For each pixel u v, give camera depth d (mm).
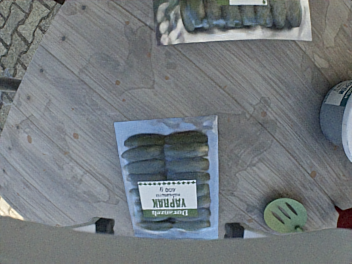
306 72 235
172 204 267
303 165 270
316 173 271
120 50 252
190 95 259
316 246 65
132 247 71
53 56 261
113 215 323
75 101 276
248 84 248
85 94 272
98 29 246
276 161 272
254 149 271
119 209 318
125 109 272
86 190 315
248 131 265
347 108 177
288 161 270
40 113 287
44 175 317
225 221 306
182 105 264
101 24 244
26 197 338
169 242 77
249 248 71
